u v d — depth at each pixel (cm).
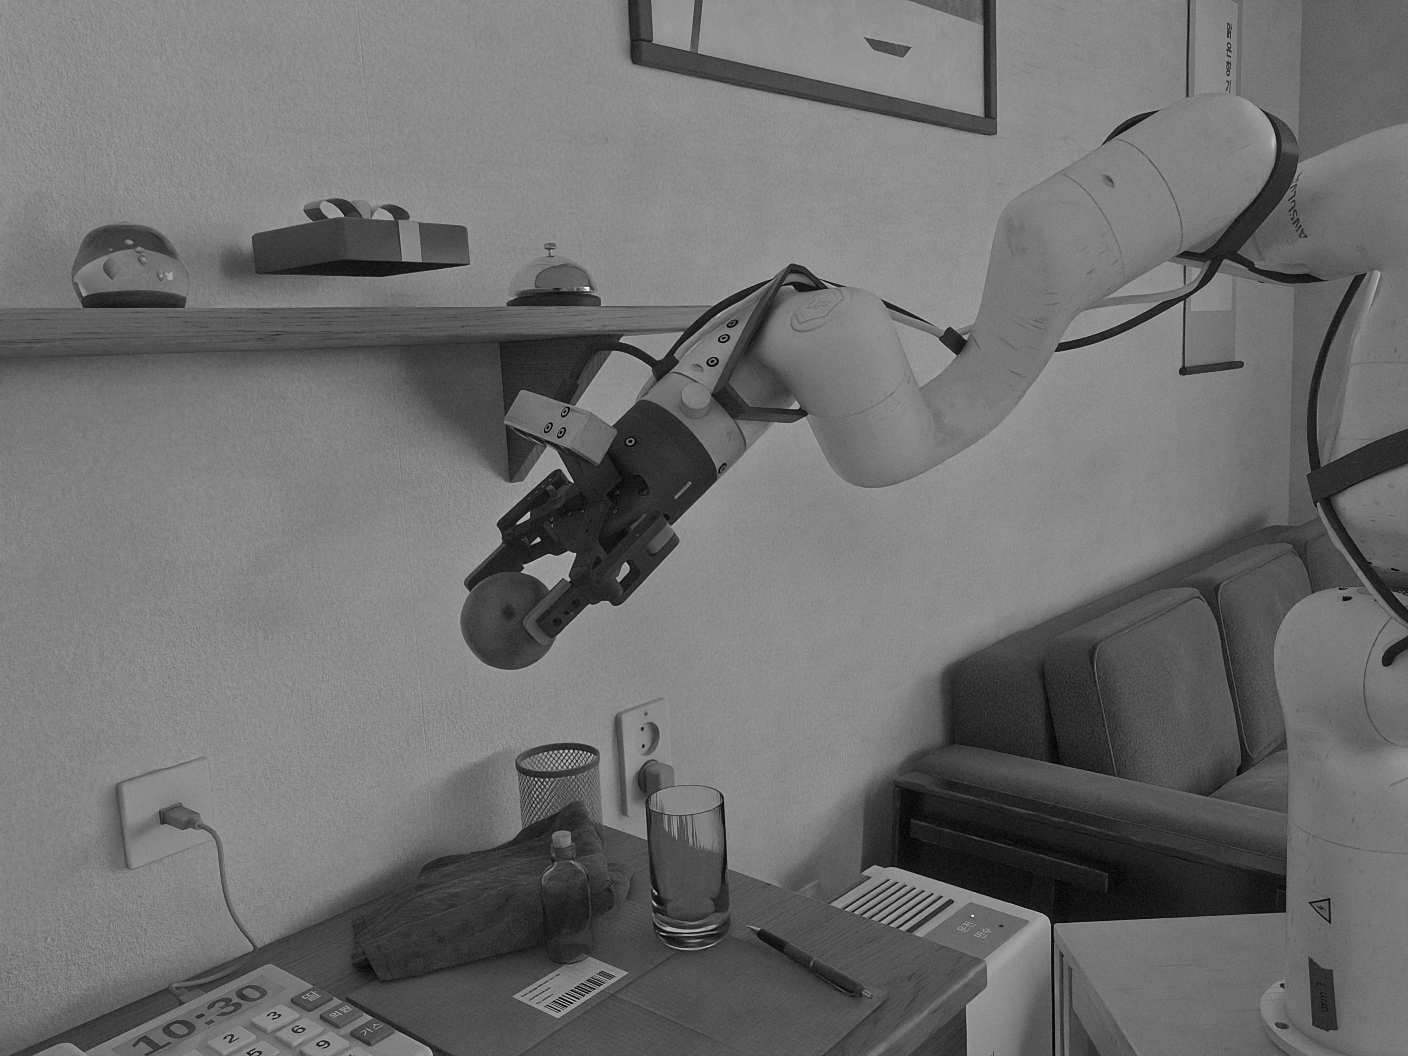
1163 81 223.9
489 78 109.6
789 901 100.4
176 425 90.2
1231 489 266.6
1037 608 199.3
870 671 162.9
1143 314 76.2
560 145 116.3
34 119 81.8
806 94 142.0
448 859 105.5
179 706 91.7
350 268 95.4
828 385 70.4
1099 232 69.6
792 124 142.8
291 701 98.7
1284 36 272.8
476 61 108.4
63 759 85.7
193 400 91.0
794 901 100.3
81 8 83.6
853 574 158.4
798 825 152.7
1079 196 70.0
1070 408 203.7
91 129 84.5
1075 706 164.2
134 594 88.7
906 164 161.6
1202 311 245.1
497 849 111.6
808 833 154.5
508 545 76.6
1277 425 287.8
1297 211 75.1
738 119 135.5
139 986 90.9
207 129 90.6
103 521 86.7
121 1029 86.3
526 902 93.8
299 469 97.9
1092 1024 89.5
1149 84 219.2
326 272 93.7
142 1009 88.9
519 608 69.5
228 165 91.9
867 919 96.5
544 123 114.7
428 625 108.3
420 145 104.5
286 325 75.0
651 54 122.5
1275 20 267.5
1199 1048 79.7
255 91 93.2
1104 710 163.5
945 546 175.7
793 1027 81.0
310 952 96.1
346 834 103.4
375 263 97.3
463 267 108.7
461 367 109.2
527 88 112.9
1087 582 213.3
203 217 90.7
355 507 102.0
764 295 75.9
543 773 107.7
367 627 103.6
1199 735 176.8
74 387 84.7
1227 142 69.3
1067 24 193.7
